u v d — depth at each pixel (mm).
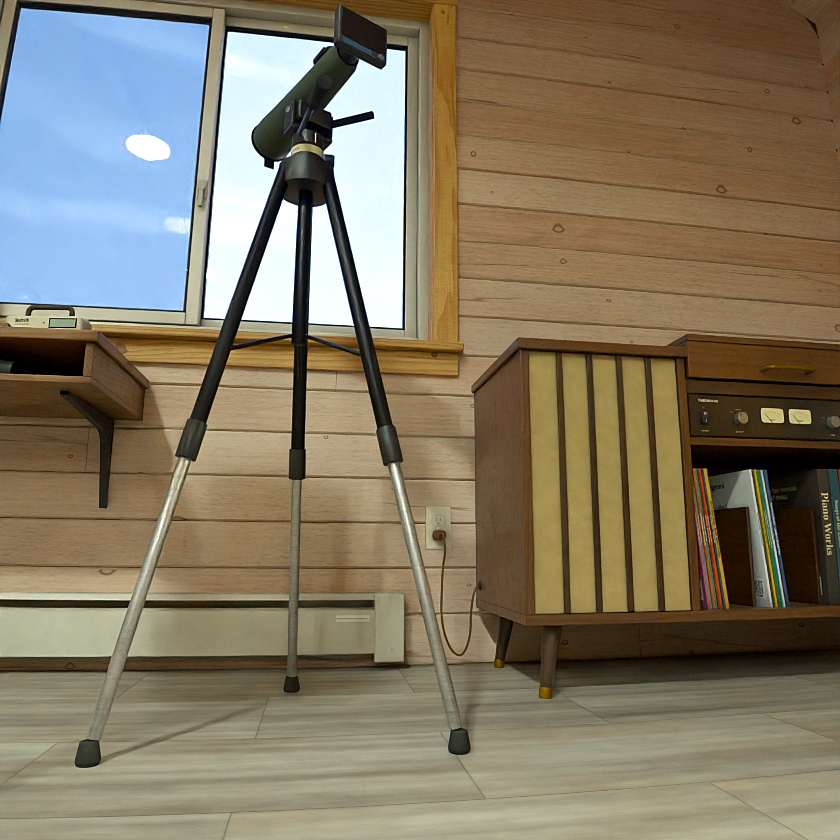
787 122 2232
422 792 812
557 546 1362
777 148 2203
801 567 1547
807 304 2109
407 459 1794
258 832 690
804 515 1544
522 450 1381
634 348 1456
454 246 1916
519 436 1404
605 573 1368
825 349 1543
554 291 1960
